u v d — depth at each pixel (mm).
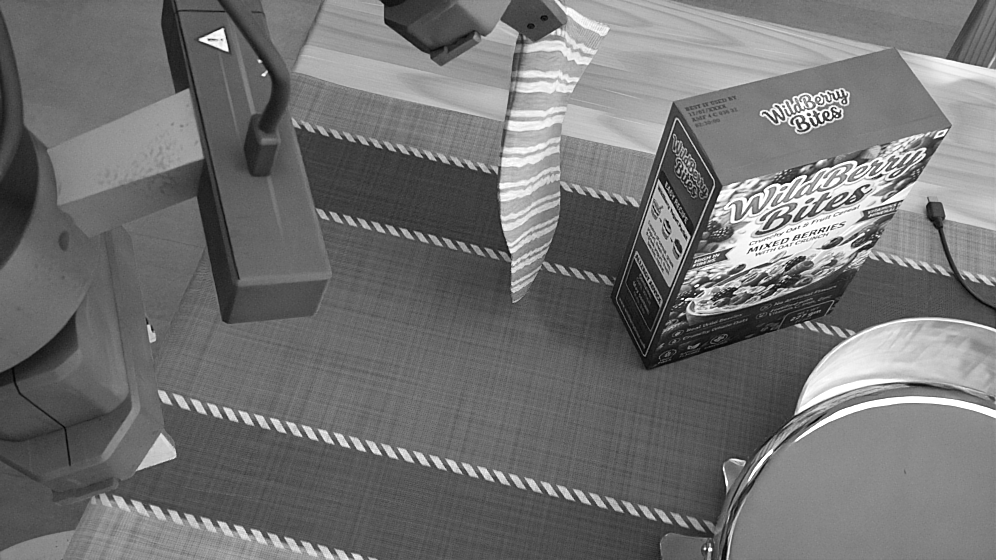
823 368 707
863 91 636
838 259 723
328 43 891
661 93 895
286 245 350
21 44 1839
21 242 349
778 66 921
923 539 603
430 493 700
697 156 610
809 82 636
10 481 1455
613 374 756
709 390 756
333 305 765
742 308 732
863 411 616
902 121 627
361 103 859
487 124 860
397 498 696
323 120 847
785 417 693
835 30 2024
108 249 457
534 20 535
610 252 808
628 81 898
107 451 421
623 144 864
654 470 722
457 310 771
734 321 744
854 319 796
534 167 605
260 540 674
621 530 698
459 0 456
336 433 715
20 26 1858
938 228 841
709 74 910
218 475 694
